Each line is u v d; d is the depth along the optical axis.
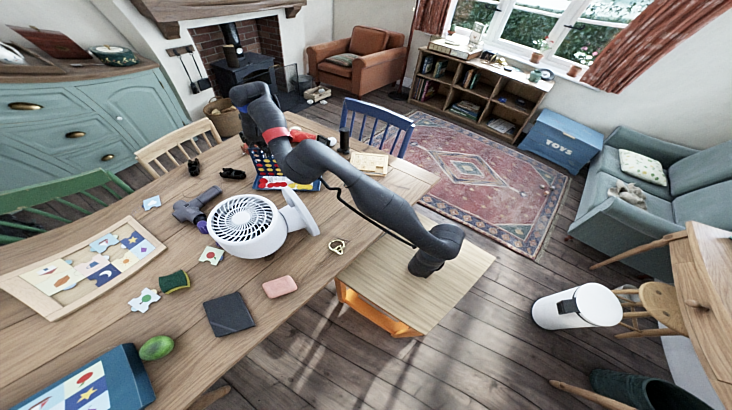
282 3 1.877
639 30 1.620
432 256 0.736
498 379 1.206
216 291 0.760
